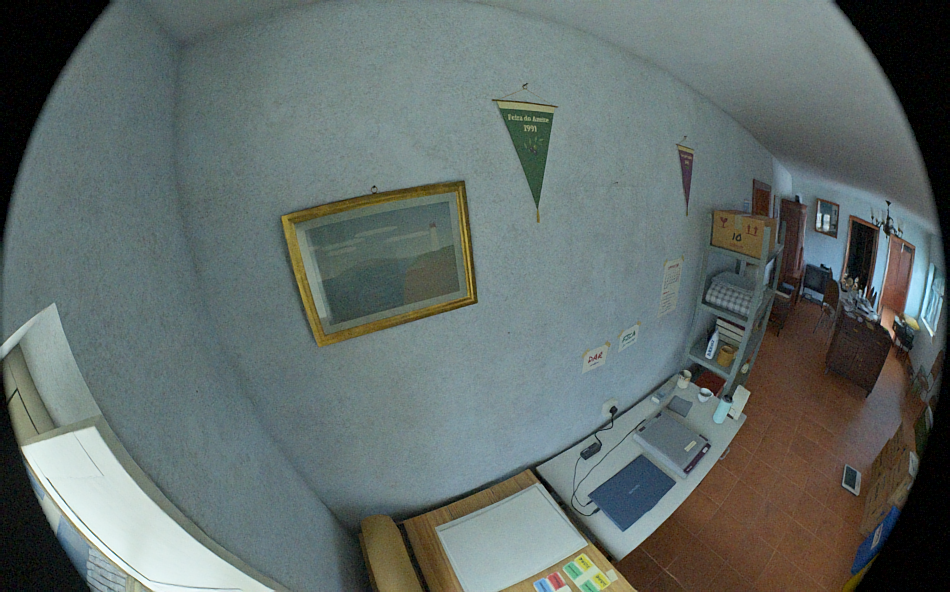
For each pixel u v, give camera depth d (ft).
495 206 2.469
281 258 1.873
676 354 5.229
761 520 3.028
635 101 2.712
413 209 2.157
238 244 1.682
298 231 1.842
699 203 3.979
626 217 3.215
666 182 3.387
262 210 1.693
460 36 1.768
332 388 2.380
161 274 1.098
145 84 0.549
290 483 2.168
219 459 1.246
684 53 2.035
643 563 3.555
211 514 0.889
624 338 3.996
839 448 2.851
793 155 4.956
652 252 3.675
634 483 3.302
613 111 2.632
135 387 0.696
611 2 1.430
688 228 3.994
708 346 4.776
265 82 1.331
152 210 0.982
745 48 1.267
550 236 2.819
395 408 2.726
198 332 1.480
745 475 4.329
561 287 3.101
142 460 0.569
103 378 0.476
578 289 3.225
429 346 2.658
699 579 2.668
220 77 1.120
